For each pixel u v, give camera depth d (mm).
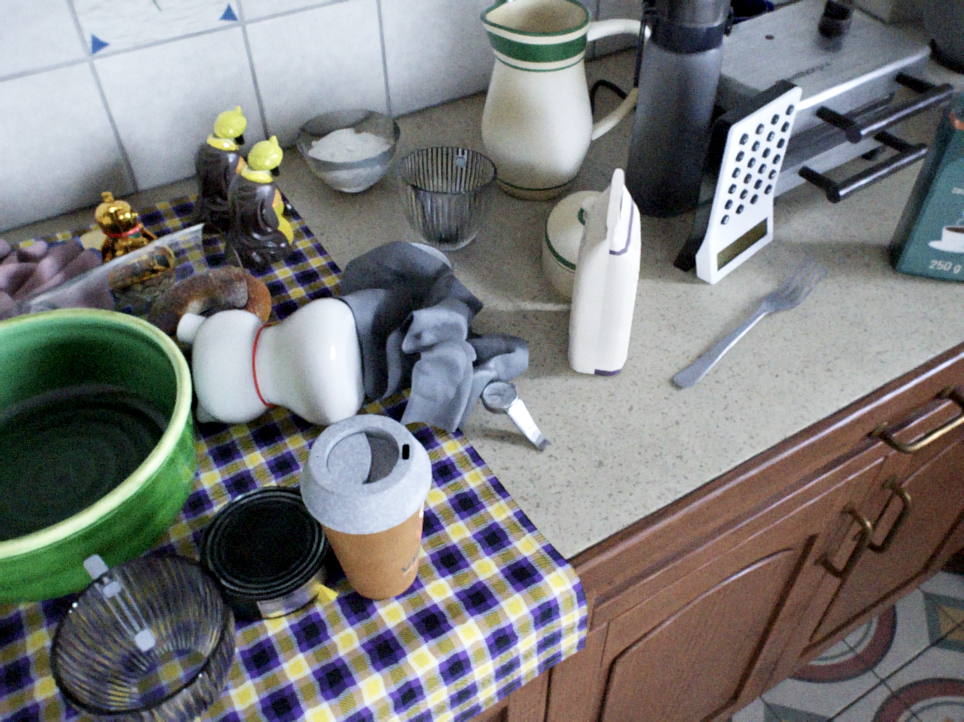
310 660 520
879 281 778
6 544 488
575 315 657
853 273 787
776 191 826
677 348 717
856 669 1444
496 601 546
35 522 584
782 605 1029
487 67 1023
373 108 975
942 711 1392
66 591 547
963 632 1491
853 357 707
